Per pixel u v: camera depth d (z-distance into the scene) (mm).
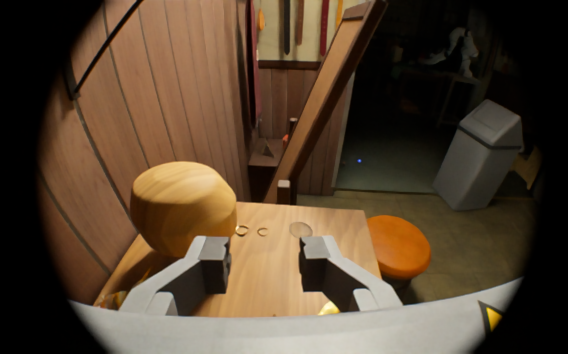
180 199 268
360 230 436
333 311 306
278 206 487
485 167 1444
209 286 83
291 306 316
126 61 351
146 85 413
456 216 1667
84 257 288
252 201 1456
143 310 55
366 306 61
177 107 535
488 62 2896
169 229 271
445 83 5622
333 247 90
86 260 291
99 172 319
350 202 1792
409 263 850
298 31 1137
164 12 432
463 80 2639
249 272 359
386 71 5622
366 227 443
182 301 73
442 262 1332
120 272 343
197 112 644
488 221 1614
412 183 2014
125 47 342
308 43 1210
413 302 1132
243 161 1205
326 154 1622
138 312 54
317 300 324
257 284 343
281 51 1245
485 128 1403
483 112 1465
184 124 576
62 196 253
